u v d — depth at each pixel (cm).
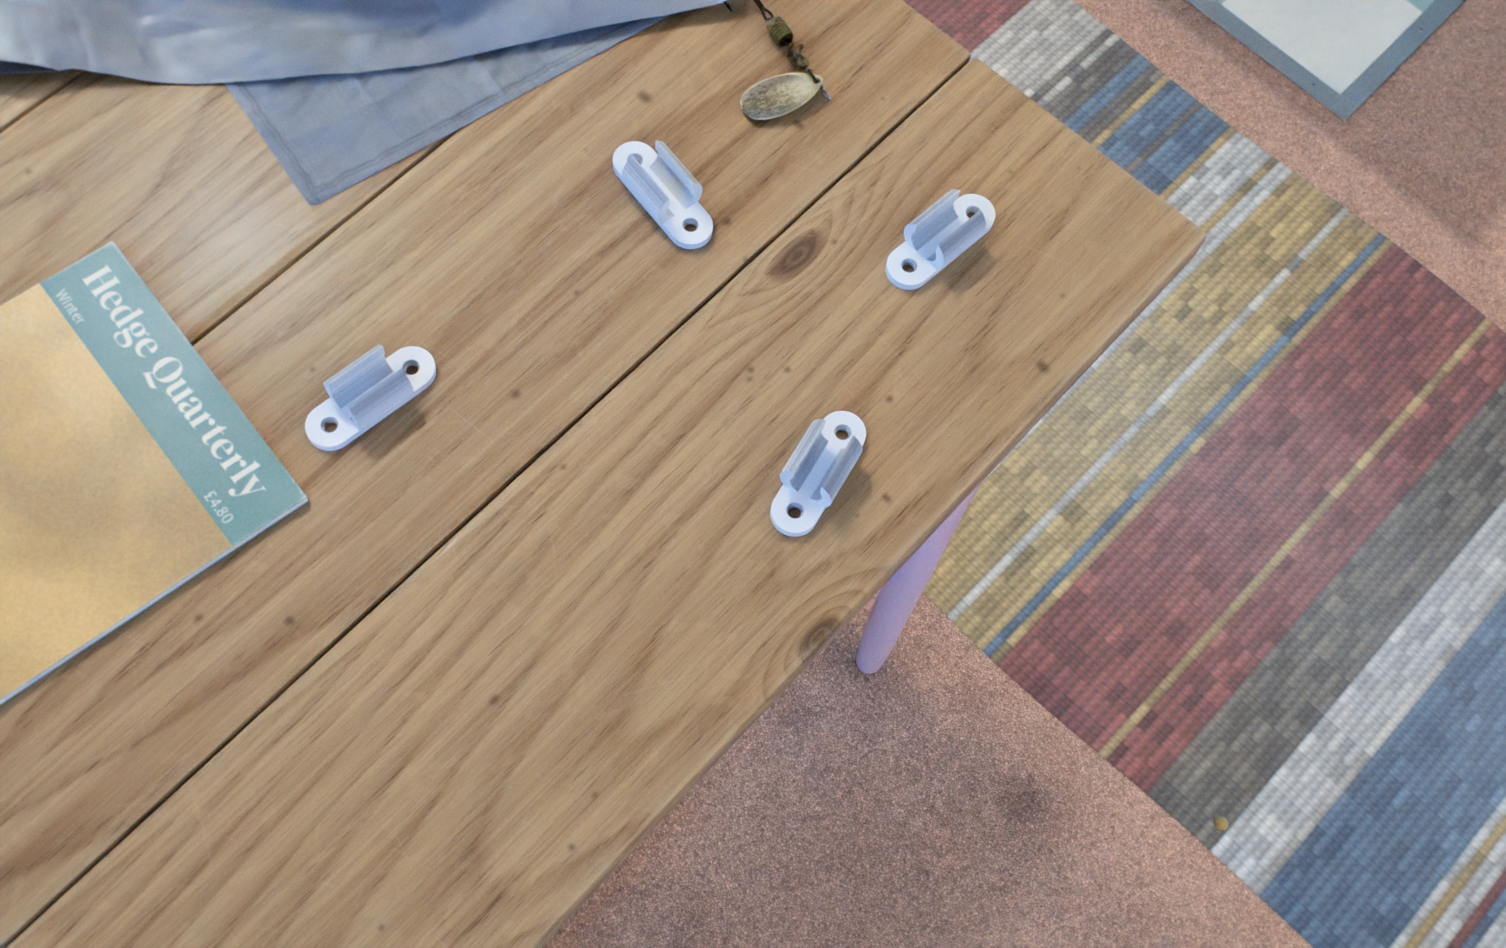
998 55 182.5
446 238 82.0
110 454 75.8
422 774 71.6
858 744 151.5
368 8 86.2
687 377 79.9
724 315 81.4
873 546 77.2
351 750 71.8
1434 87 185.5
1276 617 158.8
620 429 78.6
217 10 85.8
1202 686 155.6
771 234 83.5
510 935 69.2
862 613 156.5
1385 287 174.3
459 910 69.5
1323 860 149.9
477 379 79.1
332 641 73.8
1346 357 170.6
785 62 87.6
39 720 71.4
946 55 88.5
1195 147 179.5
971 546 159.5
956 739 152.4
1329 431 167.1
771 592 75.9
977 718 153.3
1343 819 151.5
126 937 68.1
